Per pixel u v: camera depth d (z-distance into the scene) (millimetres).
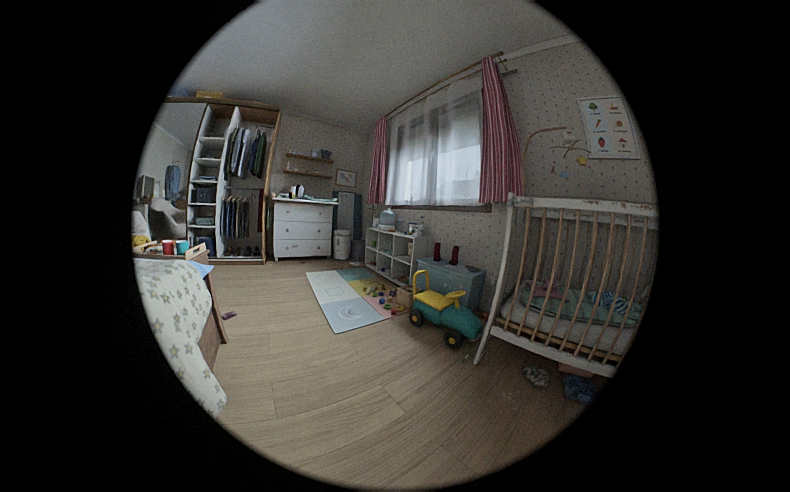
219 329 517
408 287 1422
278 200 1960
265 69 1174
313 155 2491
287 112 2180
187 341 180
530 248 1028
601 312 356
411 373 658
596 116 527
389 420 397
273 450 169
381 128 2287
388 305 1325
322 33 895
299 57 1144
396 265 1935
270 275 1575
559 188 849
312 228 2328
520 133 1046
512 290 861
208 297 444
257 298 1076
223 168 1478
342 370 634
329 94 1911
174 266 298
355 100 2098
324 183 2807
